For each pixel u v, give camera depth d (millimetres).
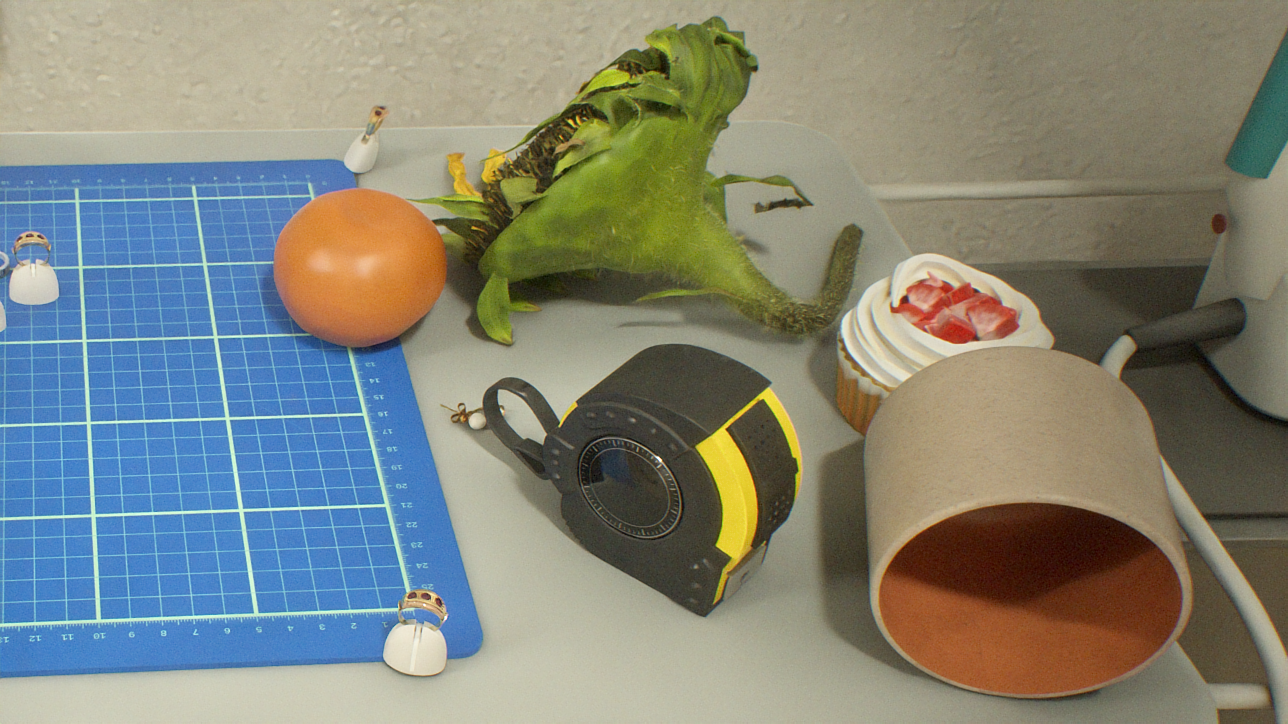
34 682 547
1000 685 549
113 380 660
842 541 602
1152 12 873
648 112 621
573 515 592
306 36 855
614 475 571
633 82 626
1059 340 710
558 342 687
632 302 708
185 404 650
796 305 671
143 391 655
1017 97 898
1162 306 728
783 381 670
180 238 735
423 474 622
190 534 596
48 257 688
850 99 893
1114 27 877
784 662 558
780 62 878
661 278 721
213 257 725
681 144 637
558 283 715
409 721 537
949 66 885
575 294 712
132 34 850
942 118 903
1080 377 543
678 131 630
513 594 579
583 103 624
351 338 659
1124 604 549
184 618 565
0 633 559
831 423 651
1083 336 712
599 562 592
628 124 623
